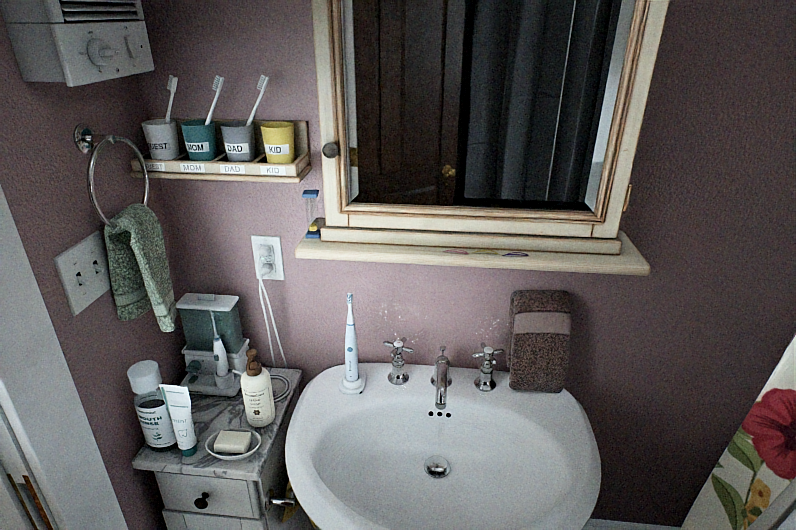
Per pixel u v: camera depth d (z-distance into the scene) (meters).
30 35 0.714
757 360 1.154
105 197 0.941
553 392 1.132
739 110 0.921
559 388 1.116
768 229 1.014
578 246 0.943
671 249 1.056
